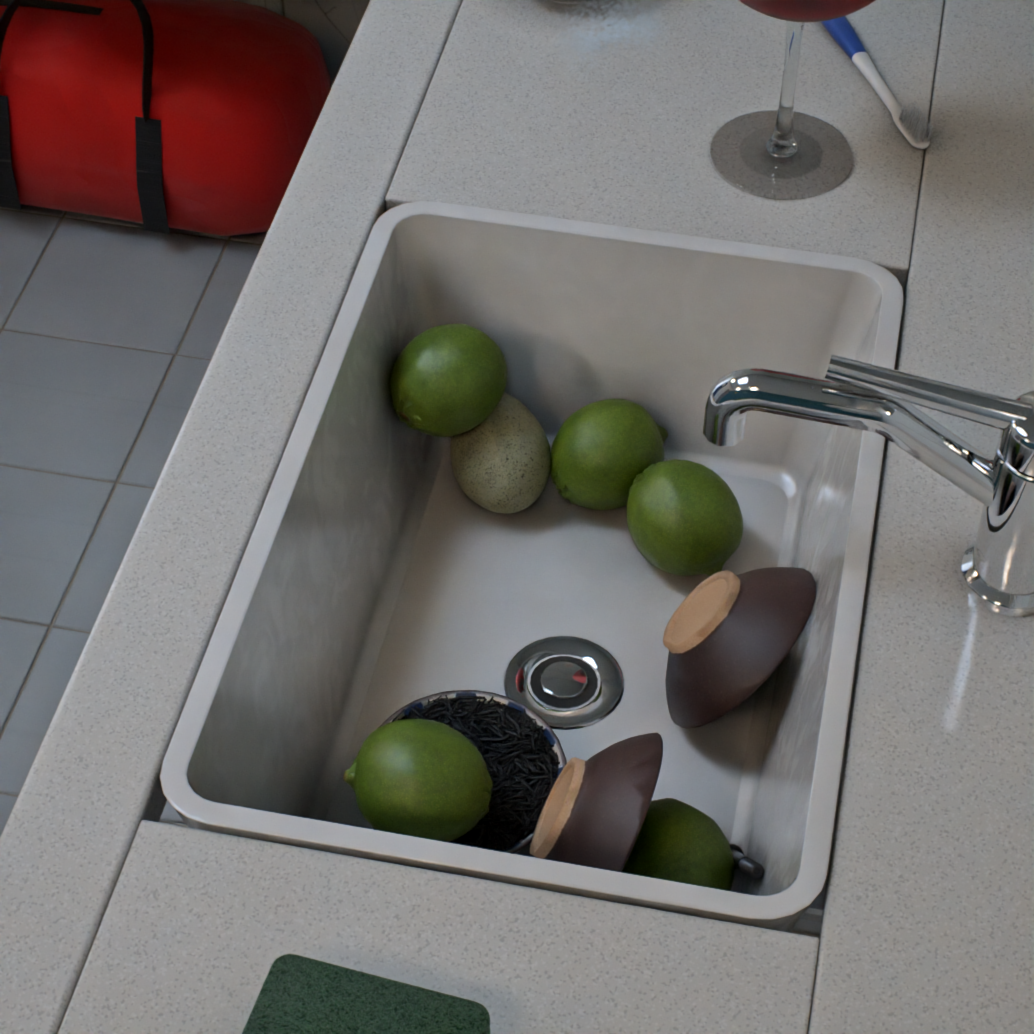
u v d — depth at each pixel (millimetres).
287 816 1026
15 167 2570
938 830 1027
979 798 1040
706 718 1192
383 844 1015
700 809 1204
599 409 1329
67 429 2422
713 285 1315
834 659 1091
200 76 2490
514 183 1351
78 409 2443
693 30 1461
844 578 1128
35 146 2543
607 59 1438
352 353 1252
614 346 1352
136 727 1065
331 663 1227
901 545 1149
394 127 1388
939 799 1039
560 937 987
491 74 1427
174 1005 962
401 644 1283
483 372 1293
